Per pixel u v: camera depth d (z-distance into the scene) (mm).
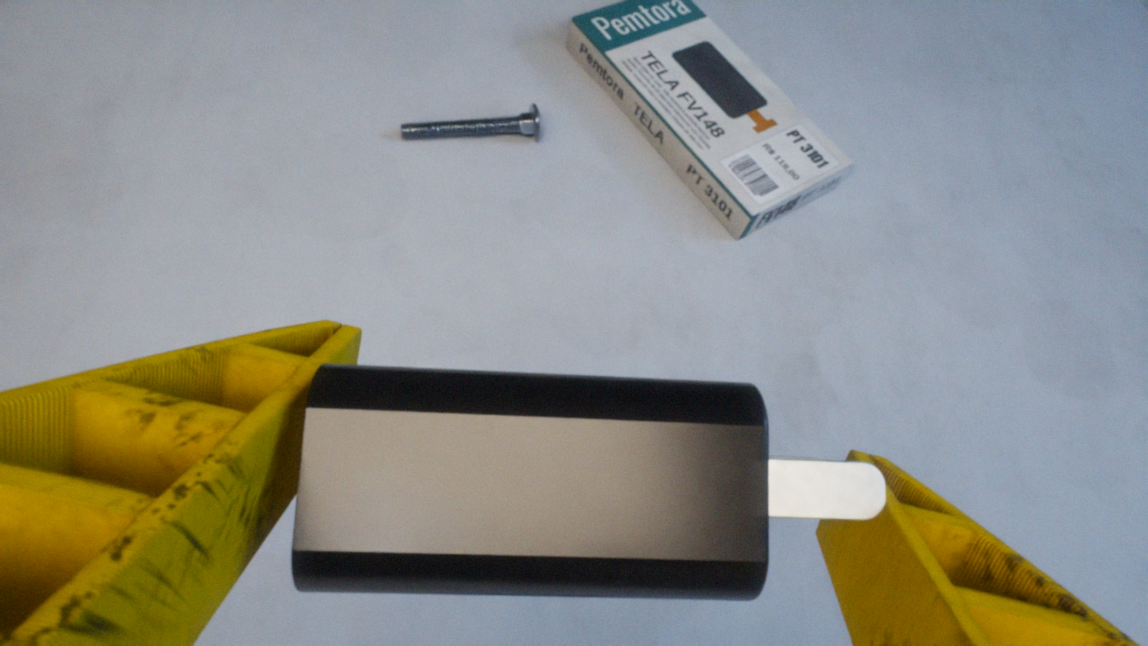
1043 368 436
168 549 56
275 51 443
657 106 448
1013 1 630
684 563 74
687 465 75
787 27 552
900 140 513
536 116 429
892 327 429
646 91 452
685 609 327
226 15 449
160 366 75
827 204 469
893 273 450
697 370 389
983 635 66
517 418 74
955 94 551
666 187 449
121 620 51
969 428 404
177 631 61
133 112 401
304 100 428
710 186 436
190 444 69
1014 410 416
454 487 73
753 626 329
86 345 334
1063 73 591
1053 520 386
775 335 410
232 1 456
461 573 72
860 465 86
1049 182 521
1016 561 81
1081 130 558
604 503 74
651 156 460
